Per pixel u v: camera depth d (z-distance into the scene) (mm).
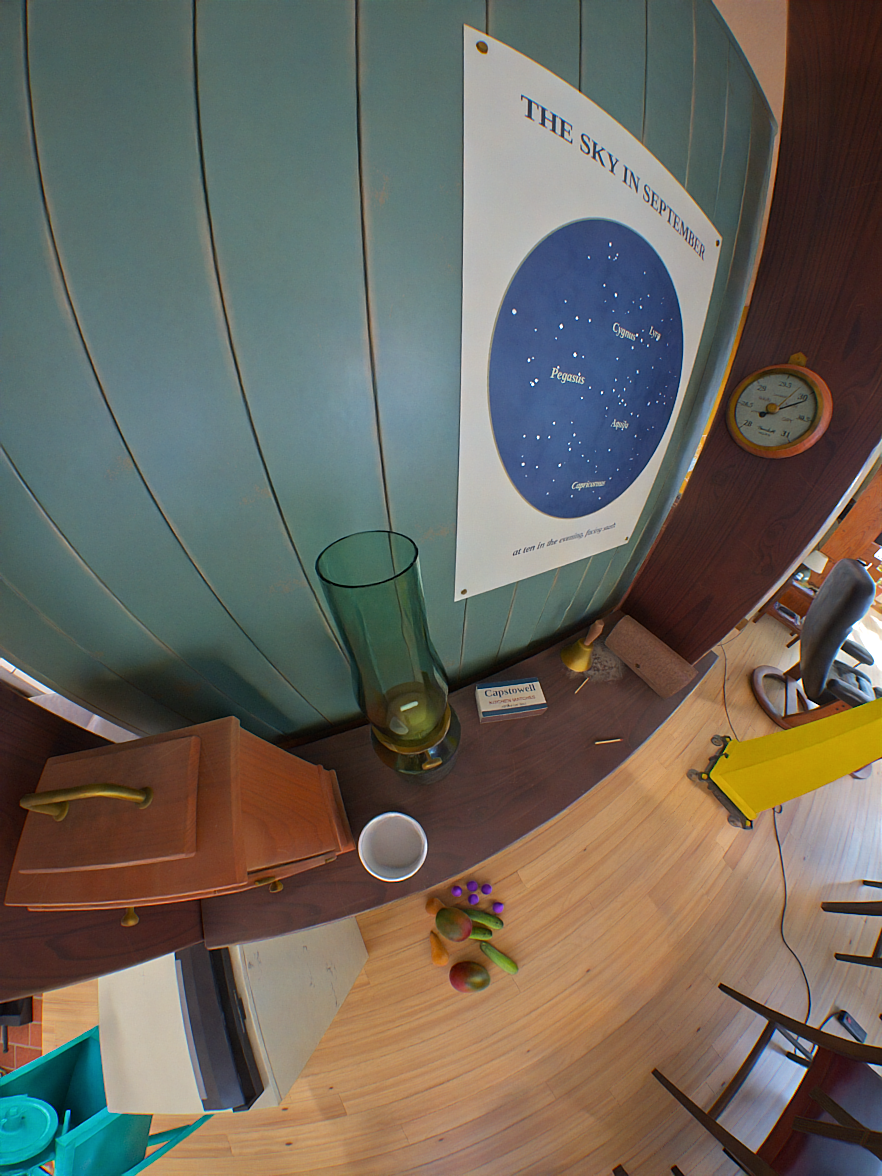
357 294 116
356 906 201
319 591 253
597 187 89
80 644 151
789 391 183
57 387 65
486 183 82
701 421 352
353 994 339
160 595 175
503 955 452
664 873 595
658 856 656
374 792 329
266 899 190
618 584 616
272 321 108
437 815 305
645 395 262
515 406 213
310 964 278
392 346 147
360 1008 303
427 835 282
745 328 200
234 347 109
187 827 95
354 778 344
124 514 128
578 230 116
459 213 95
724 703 1168
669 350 227
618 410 261
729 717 1091
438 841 275
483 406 203
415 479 224
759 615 1619
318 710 391
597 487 335
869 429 122
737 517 325
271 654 275
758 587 316
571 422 248
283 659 288
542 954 448
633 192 92
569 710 433
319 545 223
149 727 250
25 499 81
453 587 337
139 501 130
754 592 323
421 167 69
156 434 114
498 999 336
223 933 142
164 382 100
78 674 162
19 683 522
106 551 132
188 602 192
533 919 554
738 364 235
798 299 123
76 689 167
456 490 249
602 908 550
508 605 425
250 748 181
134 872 68
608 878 633
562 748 378
